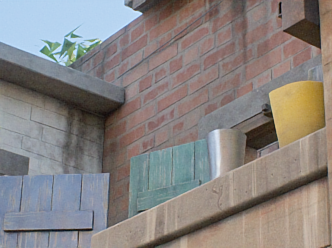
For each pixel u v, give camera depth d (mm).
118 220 4962
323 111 1573
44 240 4565
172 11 5124
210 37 4770
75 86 5078
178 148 4490
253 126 4305
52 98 5188
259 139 4535
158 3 5262
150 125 4976
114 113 5297
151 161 4547
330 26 1496
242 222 1581
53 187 4677
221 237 1613
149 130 4970
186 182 4363
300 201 1486
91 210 4577
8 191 4699
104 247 1862
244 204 1574
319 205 1450
